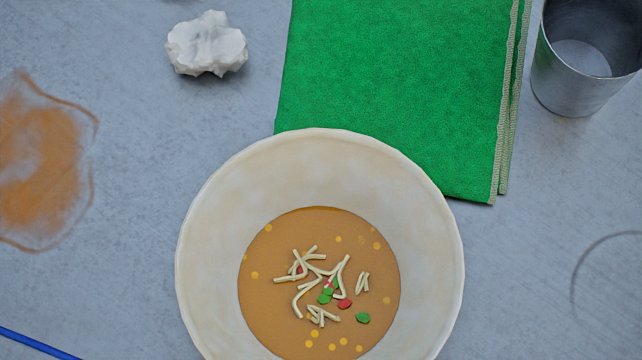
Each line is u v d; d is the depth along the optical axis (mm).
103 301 685
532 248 696
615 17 694
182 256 628
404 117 711
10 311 683
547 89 695
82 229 698
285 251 676
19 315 682
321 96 715
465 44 726
